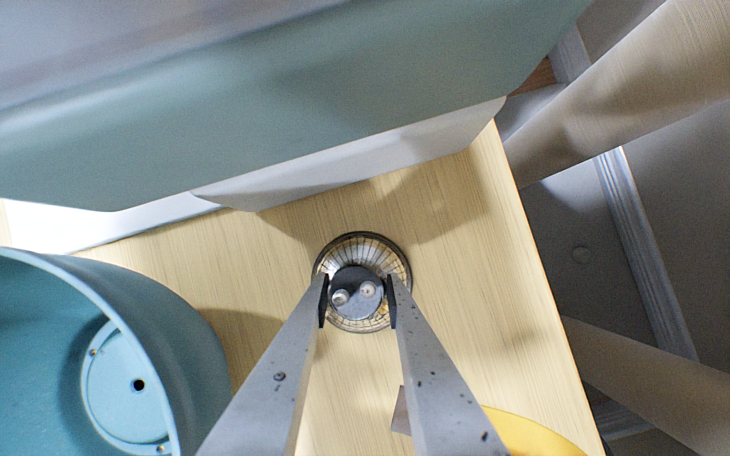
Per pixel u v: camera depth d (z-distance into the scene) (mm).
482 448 83
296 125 105
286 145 118
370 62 82
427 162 217
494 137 217
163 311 135
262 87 79
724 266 536
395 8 71
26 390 191
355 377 210
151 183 117
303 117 101
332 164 157
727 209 507
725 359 581
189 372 126
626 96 306
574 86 380
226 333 215
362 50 77
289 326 130
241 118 91
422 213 215
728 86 246
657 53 264
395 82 96
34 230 220
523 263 210
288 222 219
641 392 425
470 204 214
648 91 286
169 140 91
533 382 205
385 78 92
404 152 173
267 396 98
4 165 81
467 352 208
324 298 153
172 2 54
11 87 62
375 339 211
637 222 676
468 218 214
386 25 73
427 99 114
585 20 668
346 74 84
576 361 565
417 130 148
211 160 112
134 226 217
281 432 87
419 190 216
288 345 120
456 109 132
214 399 136
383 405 208
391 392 208
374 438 207
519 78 119
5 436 182
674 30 247
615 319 709
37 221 220
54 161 85
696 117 512
